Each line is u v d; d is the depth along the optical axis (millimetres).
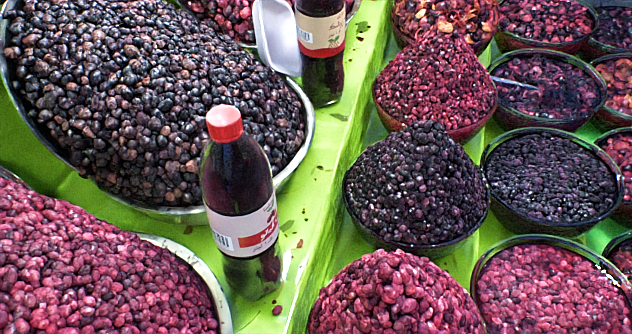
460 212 988
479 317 882
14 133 884
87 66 830
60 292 620
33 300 595
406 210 977
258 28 1033
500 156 1226
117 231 732
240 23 1159
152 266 705
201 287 765
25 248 633
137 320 654
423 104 1174
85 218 714
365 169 1042
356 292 780
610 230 1365
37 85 819
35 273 613
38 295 603
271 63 1027
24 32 836
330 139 1083
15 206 665
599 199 1132
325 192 992
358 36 1313
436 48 1155
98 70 832
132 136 829
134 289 671
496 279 1023
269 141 906
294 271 883
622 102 1486
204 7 1141
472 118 1186
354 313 785
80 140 834
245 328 820
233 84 908
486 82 1214
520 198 1136
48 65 824
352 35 1317
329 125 1110
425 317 764
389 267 753
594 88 1387
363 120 1296
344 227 1167
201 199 878
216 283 774
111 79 833
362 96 1233
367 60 1251
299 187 1001
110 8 894
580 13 1565
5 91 853
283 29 1143
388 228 991
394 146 993
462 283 1074
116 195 885
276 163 920
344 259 1113
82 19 857
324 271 1047
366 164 1052
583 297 1001
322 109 1143
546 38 1508
